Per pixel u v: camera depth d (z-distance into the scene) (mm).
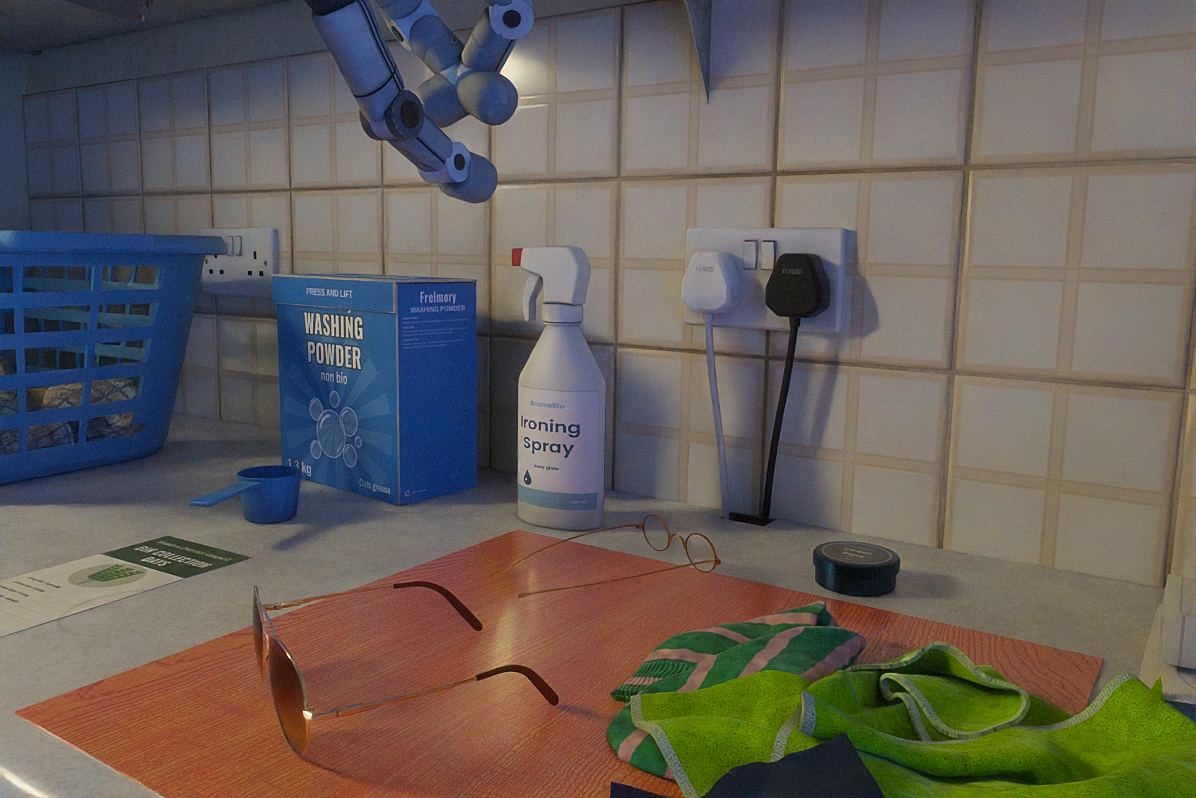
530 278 804
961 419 749
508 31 322
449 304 887
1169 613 458
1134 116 662
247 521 811
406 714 477
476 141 988
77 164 1411
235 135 1202
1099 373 692
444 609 617
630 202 894
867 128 765
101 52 1358
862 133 768
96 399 1011
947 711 468
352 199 1099
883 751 401
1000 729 448
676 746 418
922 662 512
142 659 537
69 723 462
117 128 1344
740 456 859
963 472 753
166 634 572
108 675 516
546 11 931
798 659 494
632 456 923
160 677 513
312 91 1116
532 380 796
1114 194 674
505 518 835
